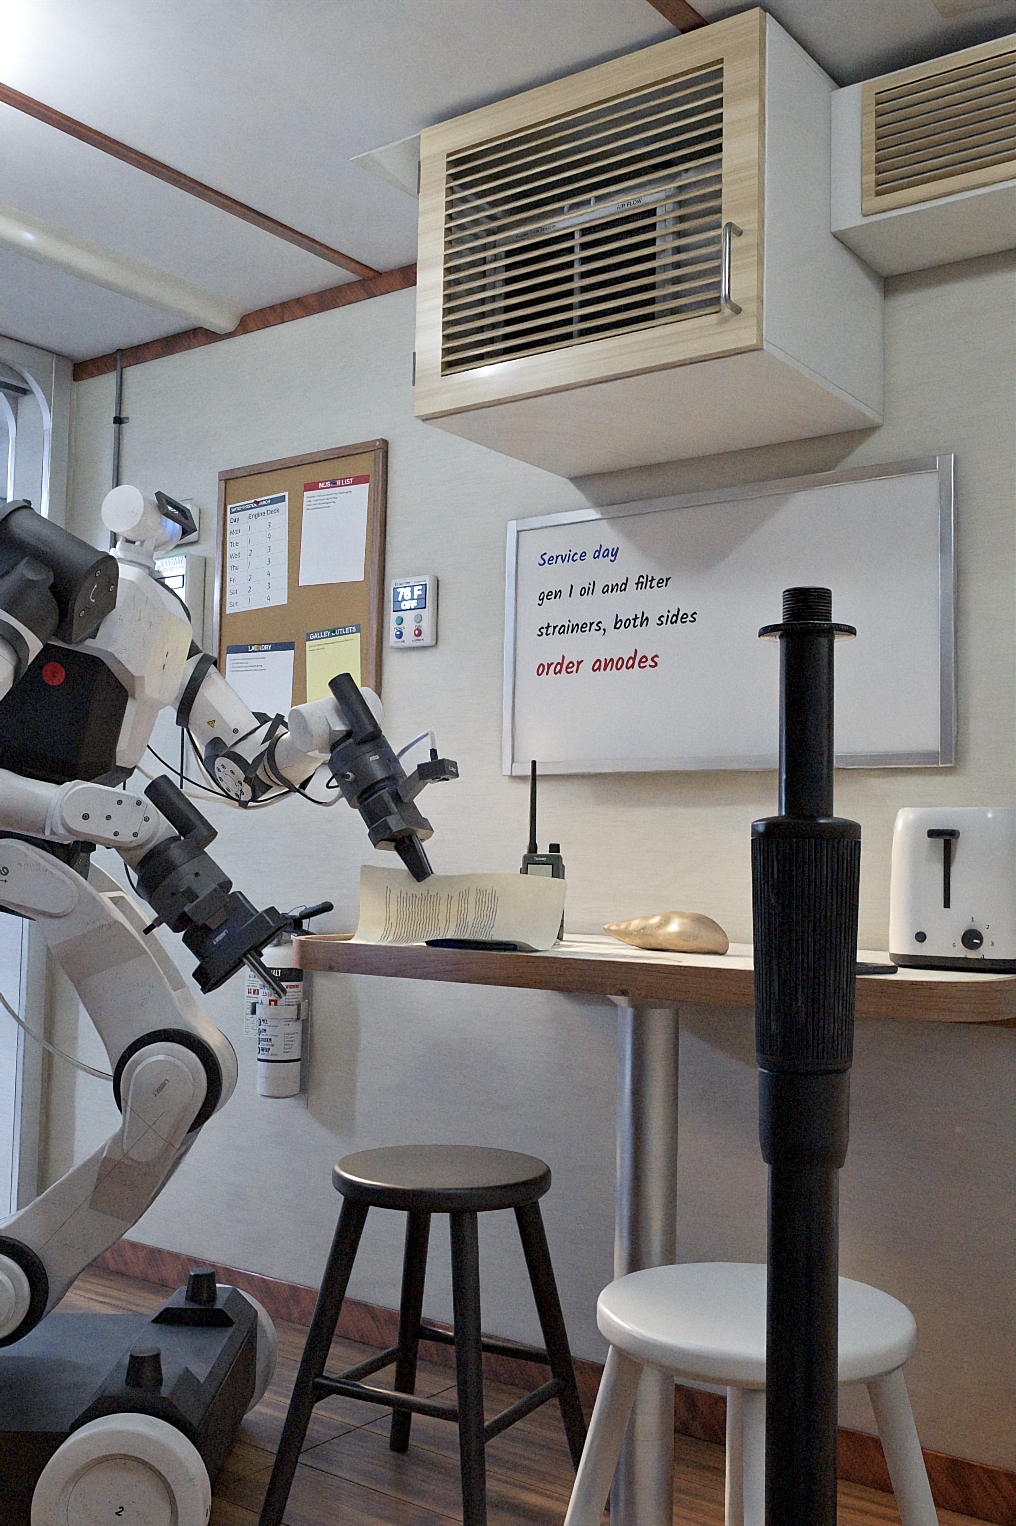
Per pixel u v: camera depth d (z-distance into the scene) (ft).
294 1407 6.183
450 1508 6.389
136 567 6.640
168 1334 6.690
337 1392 6.132
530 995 8.037
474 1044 8.243
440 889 6.428
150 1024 6.402
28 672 6.284
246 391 9.736
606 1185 7.667
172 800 5.632
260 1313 7.299
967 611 6.728
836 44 6.431
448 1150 6.793
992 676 6.639
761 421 7.005
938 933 5.579
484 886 6.472
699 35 6.253
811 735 1.519
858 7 6.151
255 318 9.693
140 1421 5.597
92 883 6.831
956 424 6.819
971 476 6.760
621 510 7.826
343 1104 8.797
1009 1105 6.465
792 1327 1.474
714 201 6.163
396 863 8.677
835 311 6.612
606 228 7.096
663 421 7.038
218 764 7.221
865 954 6.544
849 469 7.061
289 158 7.586
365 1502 6.430
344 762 6.470
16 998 10.347
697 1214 7.340
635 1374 4.480
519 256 6.773
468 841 8.366
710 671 7.457
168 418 10.194
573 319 7.090
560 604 8.043
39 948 10.379
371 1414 7.451
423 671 8.653
